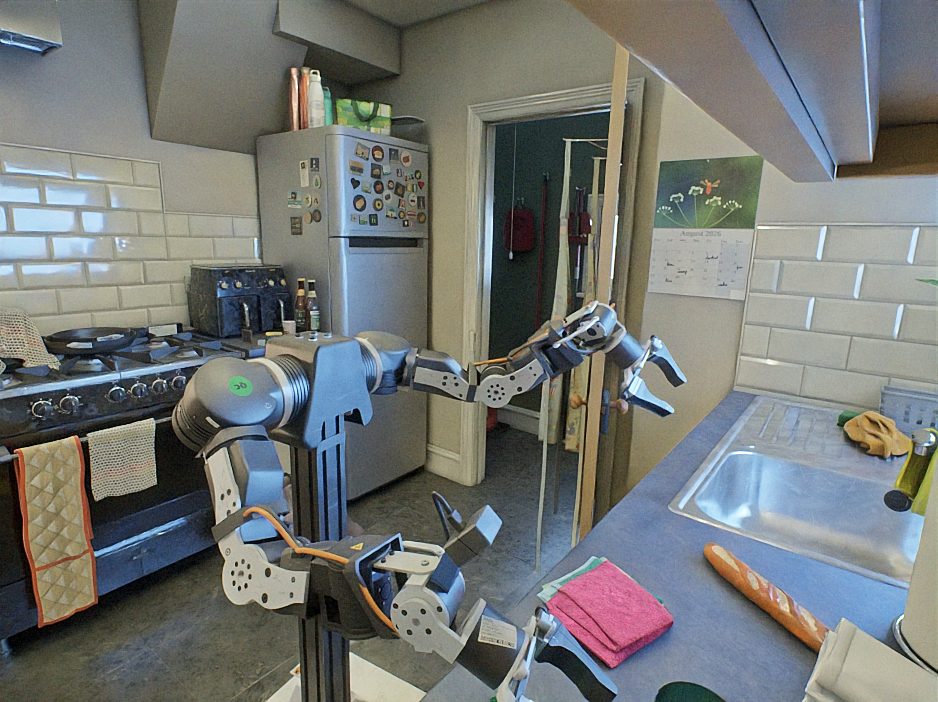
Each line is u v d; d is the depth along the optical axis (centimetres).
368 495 280.9
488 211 267.9
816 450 127.4
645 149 209.9
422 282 281.5
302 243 251.7
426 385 92.9
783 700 57.0
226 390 64.4
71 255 212.2
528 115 241.0
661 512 95.3
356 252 242.8
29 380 170.9
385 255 257.4
